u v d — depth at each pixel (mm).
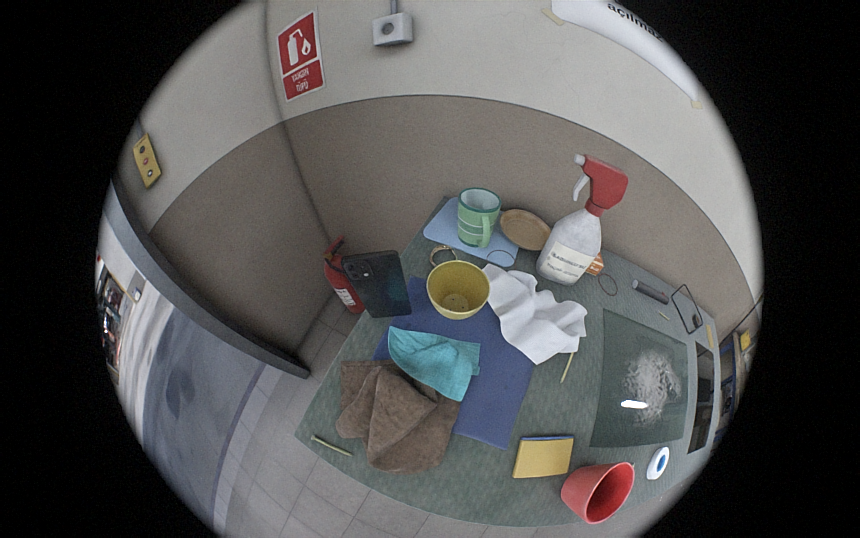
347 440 237
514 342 315
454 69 299
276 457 651
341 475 665
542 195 470
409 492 189
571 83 218
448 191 593
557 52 173
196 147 254
